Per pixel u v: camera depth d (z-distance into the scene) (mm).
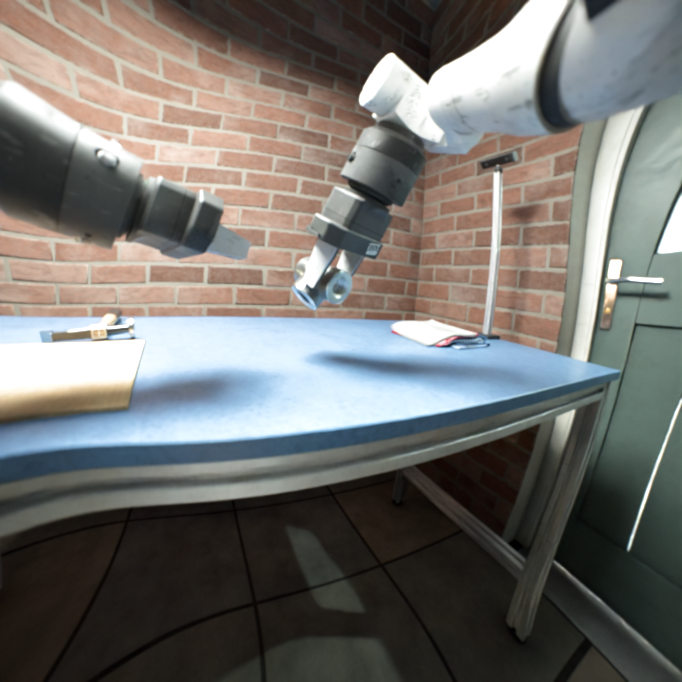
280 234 1131
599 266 762
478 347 658
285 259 1161
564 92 138
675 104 657
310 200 1149
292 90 1008
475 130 223
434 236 1314
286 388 315
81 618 662
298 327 748
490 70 165
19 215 170
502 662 631
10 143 149
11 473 146
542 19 137
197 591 733
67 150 162
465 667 615
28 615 675
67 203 170
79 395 218
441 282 1290
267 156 1039
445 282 1267
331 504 1239
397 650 634
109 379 266
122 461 171
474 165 1053
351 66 1078
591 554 792
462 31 1035
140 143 839
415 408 287
